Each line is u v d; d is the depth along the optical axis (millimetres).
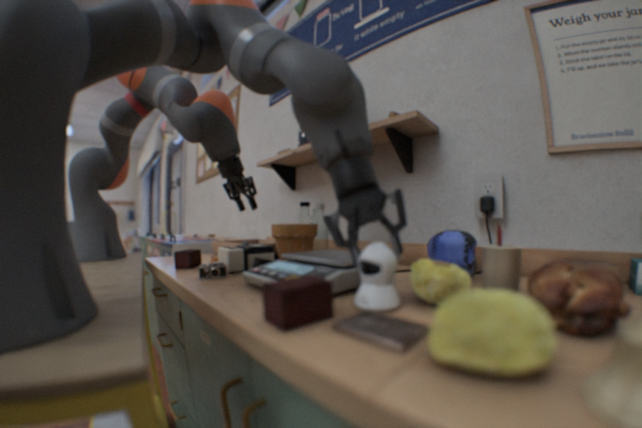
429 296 373
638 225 410
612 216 449
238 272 659
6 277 155
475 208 634
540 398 147
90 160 739
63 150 230
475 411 146
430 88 734
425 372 199
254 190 757
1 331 138
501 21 571
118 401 166
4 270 154
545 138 539
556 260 320
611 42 394
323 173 1060
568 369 175
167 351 810
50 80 176
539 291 266
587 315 222
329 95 353
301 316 299
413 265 420
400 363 216
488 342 172
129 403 171
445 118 710
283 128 1251
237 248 662
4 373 112
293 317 291
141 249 1878
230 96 1696
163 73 655
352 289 490
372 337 255
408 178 801
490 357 175
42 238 201
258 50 394
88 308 254
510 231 608
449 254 540
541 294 261
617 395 111
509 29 560
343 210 415
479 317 188
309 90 352
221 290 466
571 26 449
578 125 480
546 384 161
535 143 556
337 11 978
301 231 720
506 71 584
